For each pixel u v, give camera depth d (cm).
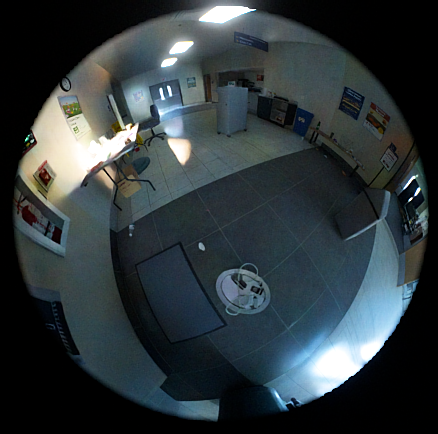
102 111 102.0
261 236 109.1
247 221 117.8
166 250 104.3
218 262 98.8
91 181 85.3
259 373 34.2
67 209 42.0
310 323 58.2
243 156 175.7
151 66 185.0
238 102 159.1
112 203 126.5
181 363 43.9
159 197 138.8
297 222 114.3
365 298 45.7
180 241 109.2
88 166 66.3
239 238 109.2
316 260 91.1
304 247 99.7
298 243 102.5
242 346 56.9
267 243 105.2
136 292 81.4
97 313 31.2
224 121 187.6
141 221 122.1
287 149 193.9
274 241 105.7
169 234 113.3
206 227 116.1
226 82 491.9
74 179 53.9
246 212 123.1
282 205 126.0
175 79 357.4
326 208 121.7
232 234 111.6
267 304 74.9
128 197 143.7
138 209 131.2
